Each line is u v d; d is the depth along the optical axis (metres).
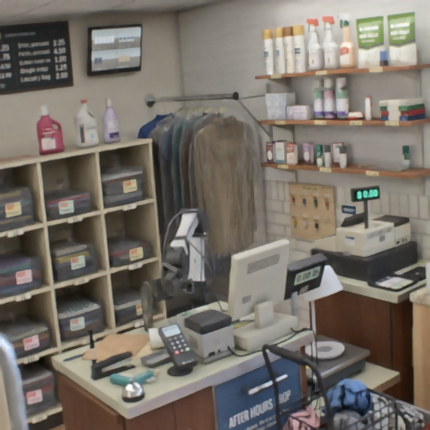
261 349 2.763
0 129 4.511
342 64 3.836
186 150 4.463
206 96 4.590
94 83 4.905
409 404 3.119
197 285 3.072
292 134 4.429
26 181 4.409
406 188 3.778
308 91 4.278
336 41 4.030
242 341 2.782
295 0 4.247
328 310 3.645
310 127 4.310
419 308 3.202
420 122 3.480
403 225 3.640
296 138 4.426
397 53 3.520
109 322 4.651
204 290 3.094
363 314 3.445
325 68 3.947
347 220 3.582
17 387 0.889
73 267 4.451
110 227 5.057
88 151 4.412
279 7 4.370
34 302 4.612
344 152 3.893
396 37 3.525
